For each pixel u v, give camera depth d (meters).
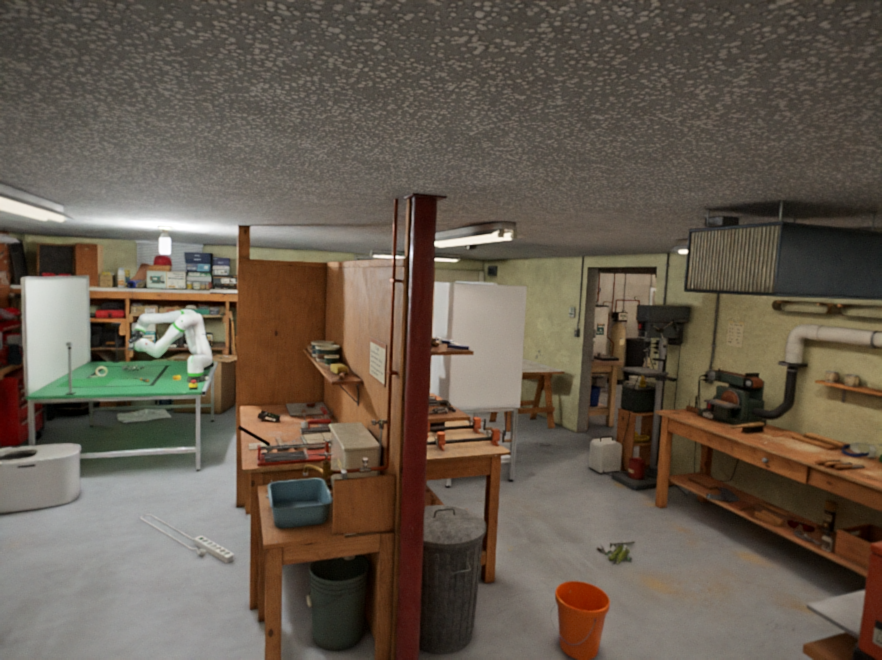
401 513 2.290
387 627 2.407
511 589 3.207
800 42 0.700
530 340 7.654
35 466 3.941
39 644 2.582
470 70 0.841
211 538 3.661
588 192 1.923
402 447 2.323
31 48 0.827
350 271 3.334
